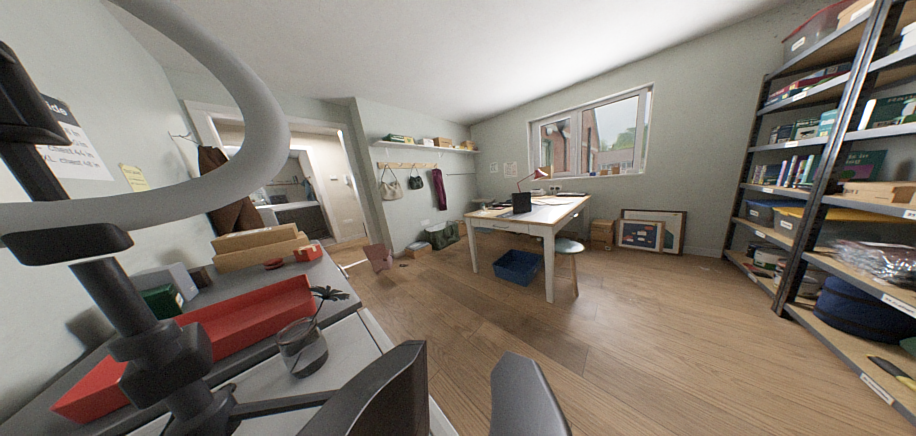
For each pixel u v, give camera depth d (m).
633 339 0.852
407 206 2.153
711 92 1.311
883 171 0.869
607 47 1.307
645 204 1.711
